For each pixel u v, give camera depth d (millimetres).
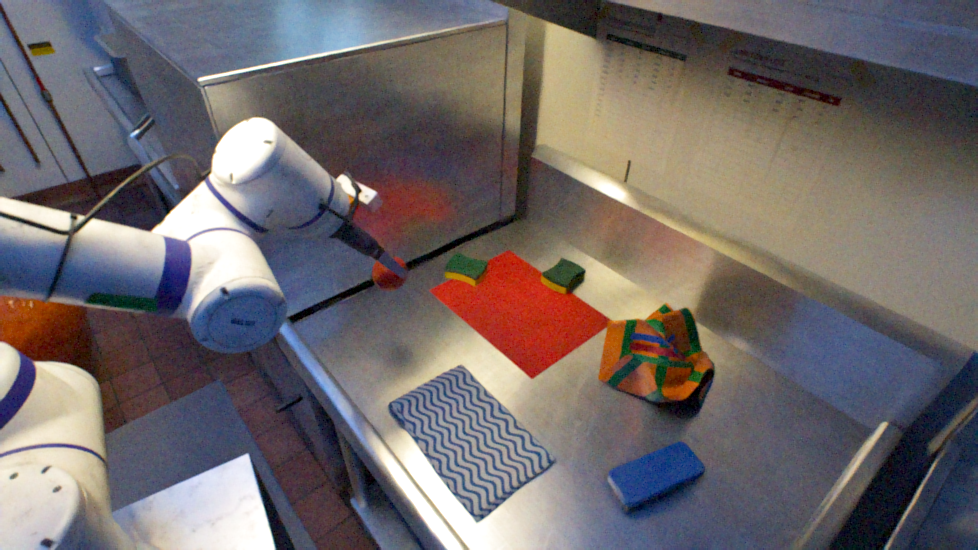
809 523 748
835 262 893
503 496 803
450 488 816
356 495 1435
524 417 922
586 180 1210
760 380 994
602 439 889
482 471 834
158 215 2992
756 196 952
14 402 642
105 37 2147
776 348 998
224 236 615
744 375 1003
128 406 1970
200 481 905
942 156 725
